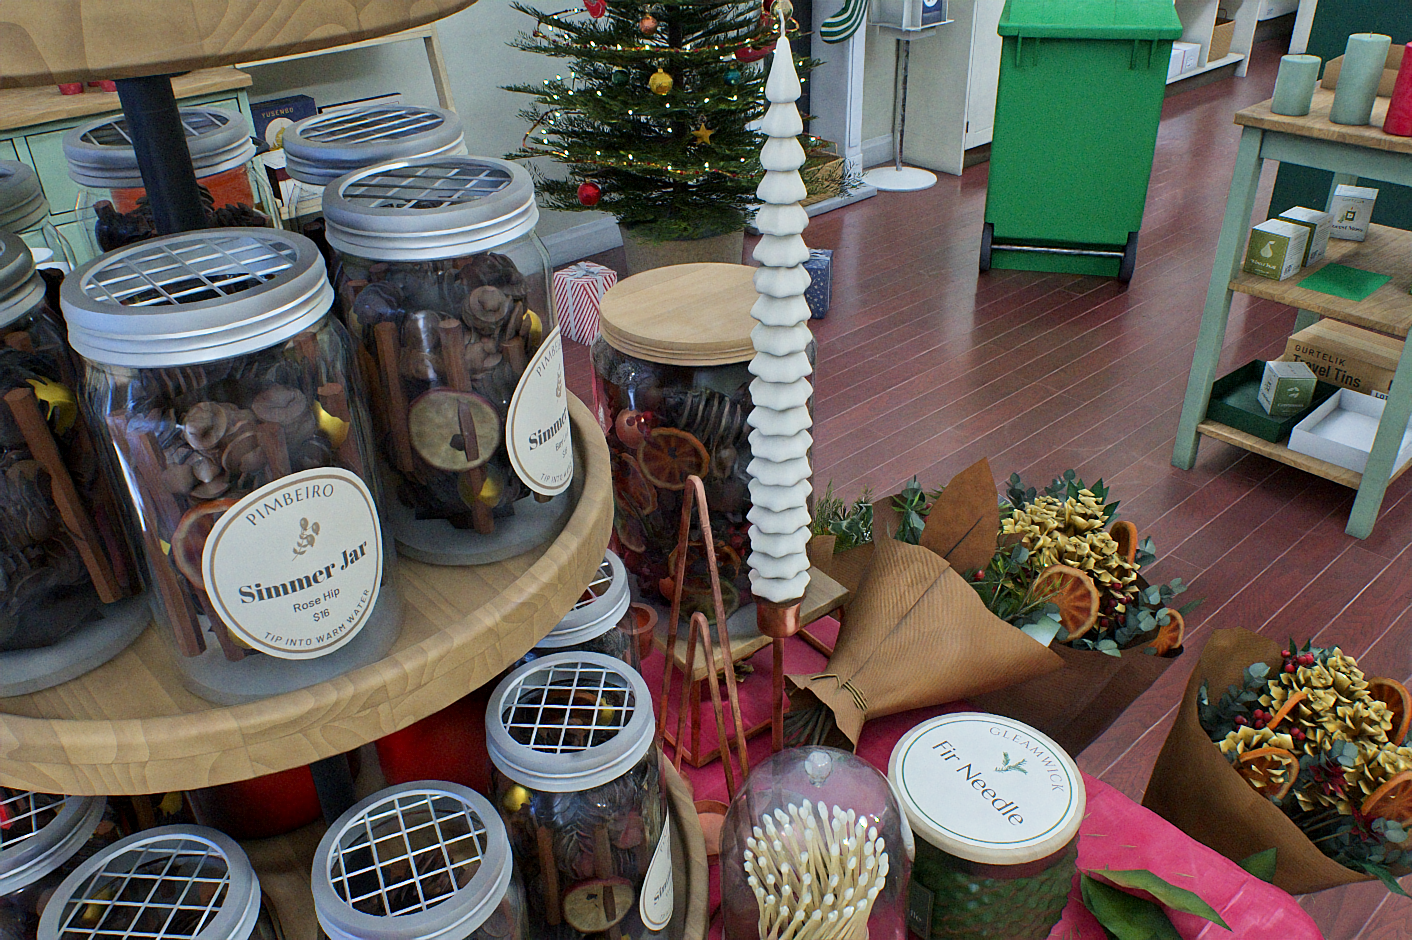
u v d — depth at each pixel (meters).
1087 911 0.742
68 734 0.372
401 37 2.925
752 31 3.309
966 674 0.840
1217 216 4.080
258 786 0.667
